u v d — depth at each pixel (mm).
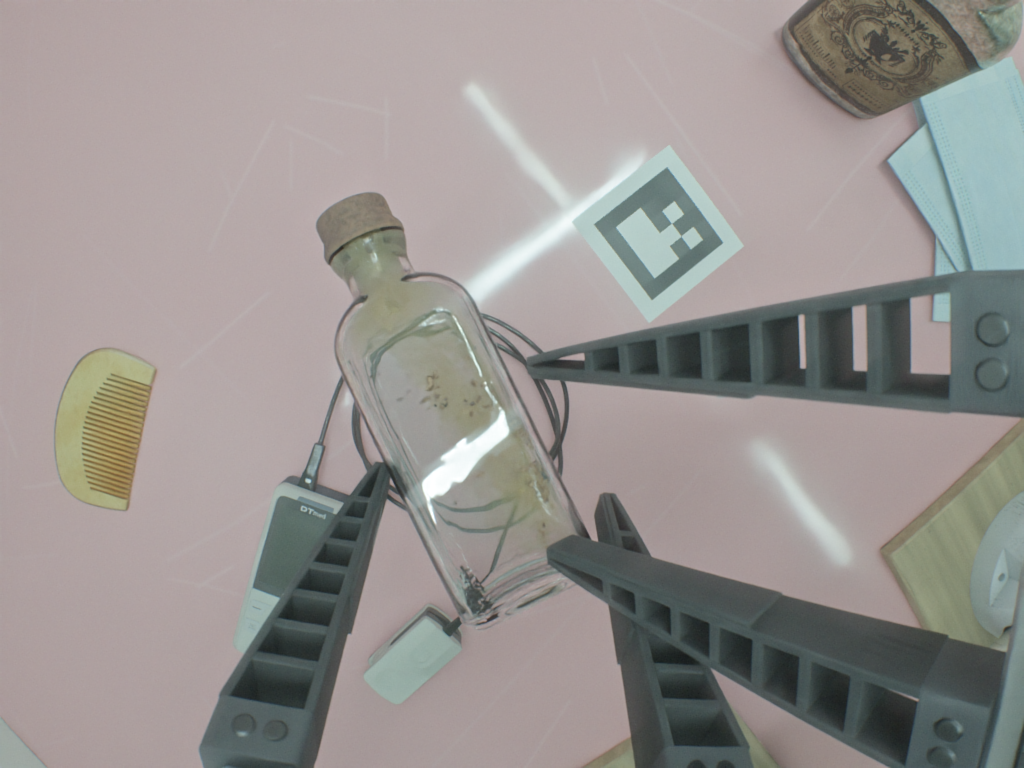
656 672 137
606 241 374
